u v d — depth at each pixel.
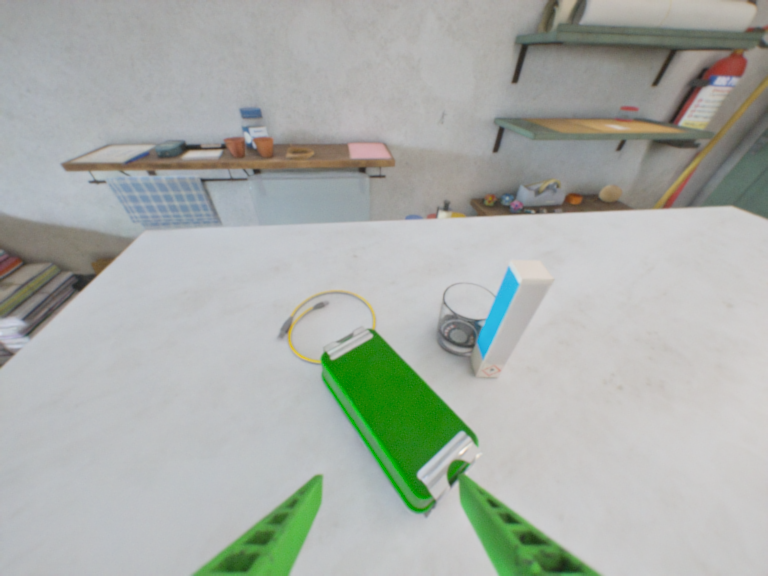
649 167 1.344
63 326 0.460
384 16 0.862
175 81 0.895
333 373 0.324
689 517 0.288
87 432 0.335
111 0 0.766
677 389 0.400
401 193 1.255
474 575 0.251
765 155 1.167
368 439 0.297
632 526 0.281
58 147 0.968
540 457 0.327
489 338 0.356
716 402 0.387
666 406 0.380
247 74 0.908
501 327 0.329
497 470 0.315
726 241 0.742
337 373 0.324
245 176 1.115
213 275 0.573
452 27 0.901
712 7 0.785
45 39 0.797
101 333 0.450
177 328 0.463
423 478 0.243
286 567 0.083
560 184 1.236
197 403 0.366
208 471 0.307
